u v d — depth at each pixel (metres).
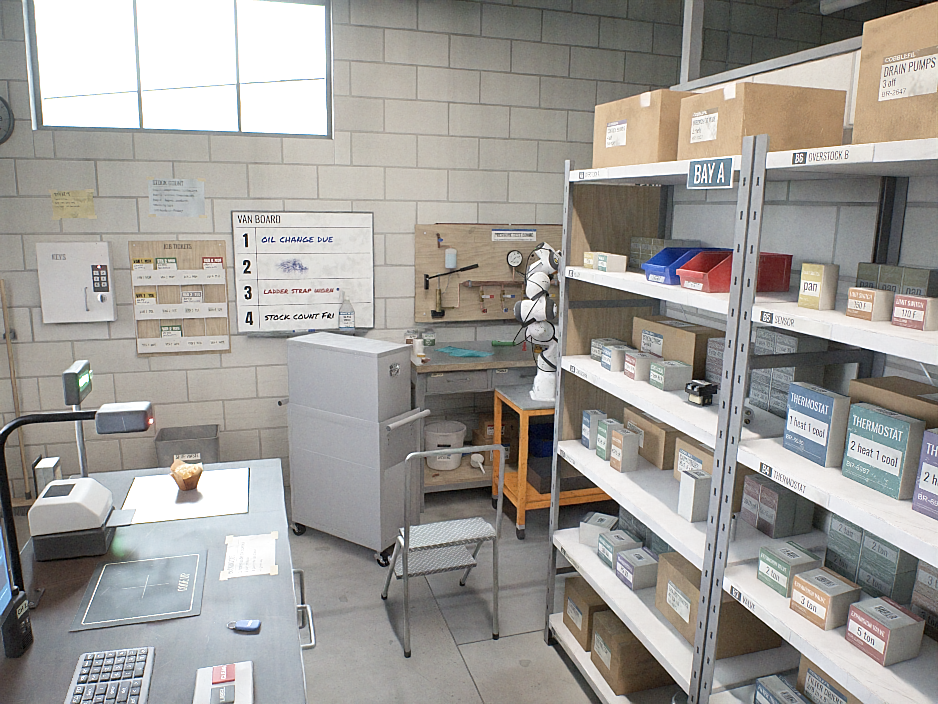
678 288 1.870
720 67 4.679
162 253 3.855
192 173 3.830
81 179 3.668
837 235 1.849
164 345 3.934
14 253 3.641
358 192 4.126
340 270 4.173
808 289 1.518
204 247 3.916
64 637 1.360
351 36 3.934
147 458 4.067
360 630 2.891
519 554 3.563
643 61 4.501
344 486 3.460
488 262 4.319
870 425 1.375
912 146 1.145
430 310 4.269
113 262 3.799
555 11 4.261
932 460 1.237
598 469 2.385
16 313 3.701
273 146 3.931
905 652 1.356
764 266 1.810
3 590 1.174
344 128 4.027
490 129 4.288
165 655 1.318
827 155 1.320
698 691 1.816
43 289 3.629
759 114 1.648
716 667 1.922
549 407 3.603
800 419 1.561
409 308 4.366
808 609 1.500
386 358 3.264
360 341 3.475
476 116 4.246
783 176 1.798
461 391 3.949
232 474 2.221
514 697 2.504
